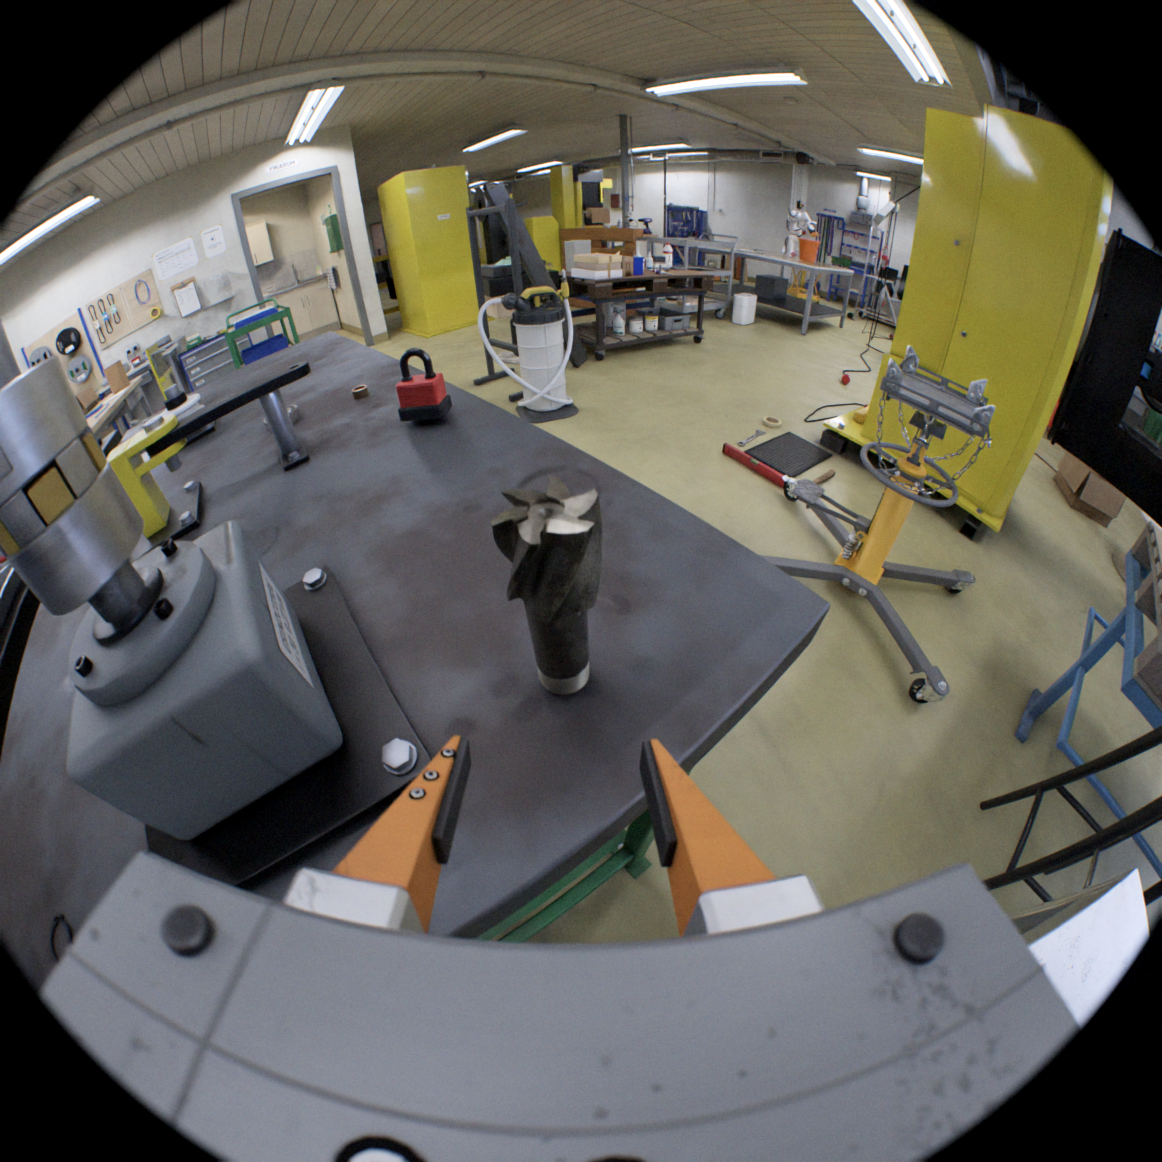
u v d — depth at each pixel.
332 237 3.597
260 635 0.136
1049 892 0.565
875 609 1.274
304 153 2.465
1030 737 0.911
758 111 2.765
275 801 0.161
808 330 4.170
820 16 0.775
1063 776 0.544
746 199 5.884
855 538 1.308
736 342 3.576
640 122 3.825
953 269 1.164
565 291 2.034
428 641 0.234
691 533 0.286
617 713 0.200
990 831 0.759
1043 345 0.950
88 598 0.092
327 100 1.659
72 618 0.260
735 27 1.144
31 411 0.058
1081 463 1.672
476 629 0.239
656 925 0.779
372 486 0.352
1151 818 0.226
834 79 1.519
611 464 2.041
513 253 2.027
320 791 0.166
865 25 0.702
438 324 4.211
